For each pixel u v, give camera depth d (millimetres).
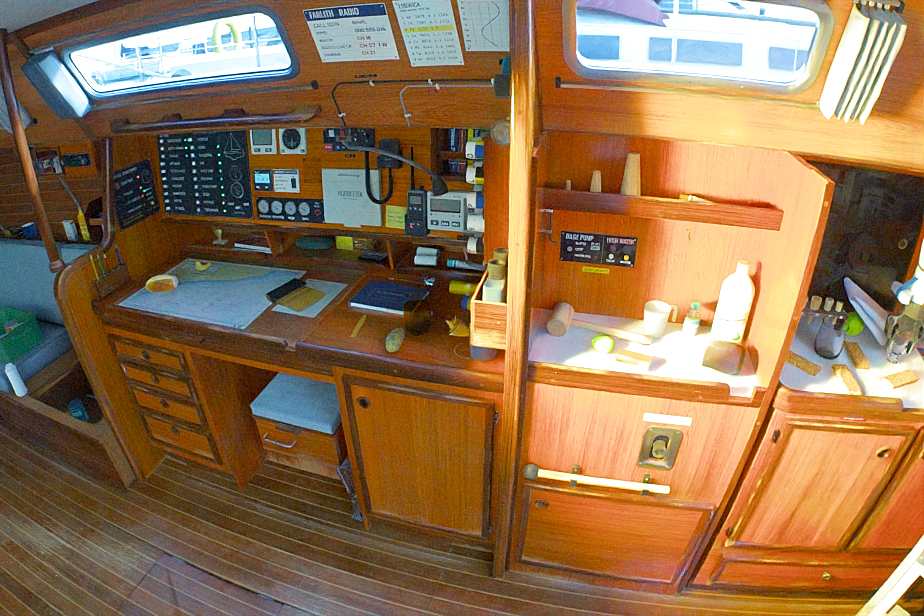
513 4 856
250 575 1636
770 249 1157
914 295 995
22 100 1595
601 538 1412
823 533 1161
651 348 1312
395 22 1066
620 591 1514
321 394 1816
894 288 1044
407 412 1438
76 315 1669
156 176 1992
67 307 1617
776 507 1173
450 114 1263
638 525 1345
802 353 1192
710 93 991
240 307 1699
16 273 2426
